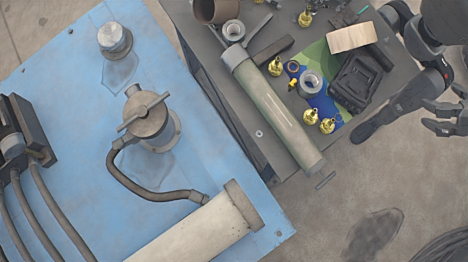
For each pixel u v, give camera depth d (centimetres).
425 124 81.1
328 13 96.2
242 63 87.2
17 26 182.6
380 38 95.0
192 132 99.4
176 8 96.3
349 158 169.7
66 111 100.4
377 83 86.4
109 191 96.4
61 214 79.0
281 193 166.8
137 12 105.9
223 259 93.4
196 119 100.0
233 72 88.8
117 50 101.3
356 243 162.5
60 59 103.3
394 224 164.0
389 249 161.9
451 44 87.4
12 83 102.0
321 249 162.2
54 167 97.4
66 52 103.7
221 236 81.6
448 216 164.4
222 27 95.2
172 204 95.9
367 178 168.0
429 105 76.0
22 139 78.2
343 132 90.3
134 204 95.8
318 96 91.8
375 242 162.5
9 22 183.2
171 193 85.9
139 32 104.7
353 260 161.1
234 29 93.0
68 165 97.6
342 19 94.9
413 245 162.0
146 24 105.1
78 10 183.7
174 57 103.2
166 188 96.7
